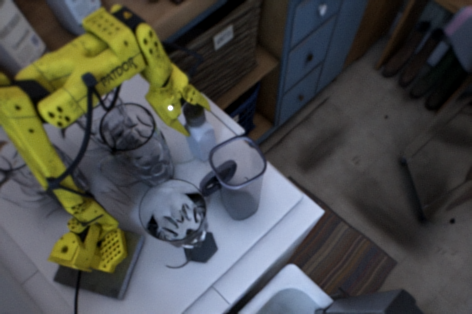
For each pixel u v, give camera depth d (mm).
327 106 1591
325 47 1179
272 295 494
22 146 232
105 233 392
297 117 1573
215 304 425
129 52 229
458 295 1349
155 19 569
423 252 1398
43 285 430
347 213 1443
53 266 421
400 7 1554
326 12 999
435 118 1165
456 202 1125
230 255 426
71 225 339
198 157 459
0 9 431
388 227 1426
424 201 1305
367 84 1627
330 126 1561
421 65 1552
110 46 219
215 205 445
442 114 1119
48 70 220
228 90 1023
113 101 281
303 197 466
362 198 1463
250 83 1031
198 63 322
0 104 186
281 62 1049
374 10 1347
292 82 1189
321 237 1406
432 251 1399
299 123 1564
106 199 446
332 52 1260
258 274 436
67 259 332
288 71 1100
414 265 1382
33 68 215
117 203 445
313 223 469
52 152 236
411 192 1472
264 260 441
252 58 1001
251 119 1303
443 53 1574
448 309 1334
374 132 1554
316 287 488
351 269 1367
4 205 443
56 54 220
